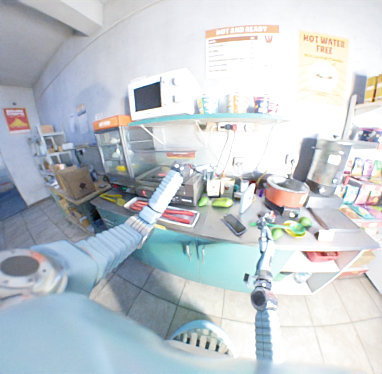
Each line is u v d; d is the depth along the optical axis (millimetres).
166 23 606
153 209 363
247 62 628
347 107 544
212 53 652
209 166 573
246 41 568
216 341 252
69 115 1249
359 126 531
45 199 1915
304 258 608
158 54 727
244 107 532
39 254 67
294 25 442
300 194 529
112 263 171
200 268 708
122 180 833
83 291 92
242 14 492
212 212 680
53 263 73
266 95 466
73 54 843
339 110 572
